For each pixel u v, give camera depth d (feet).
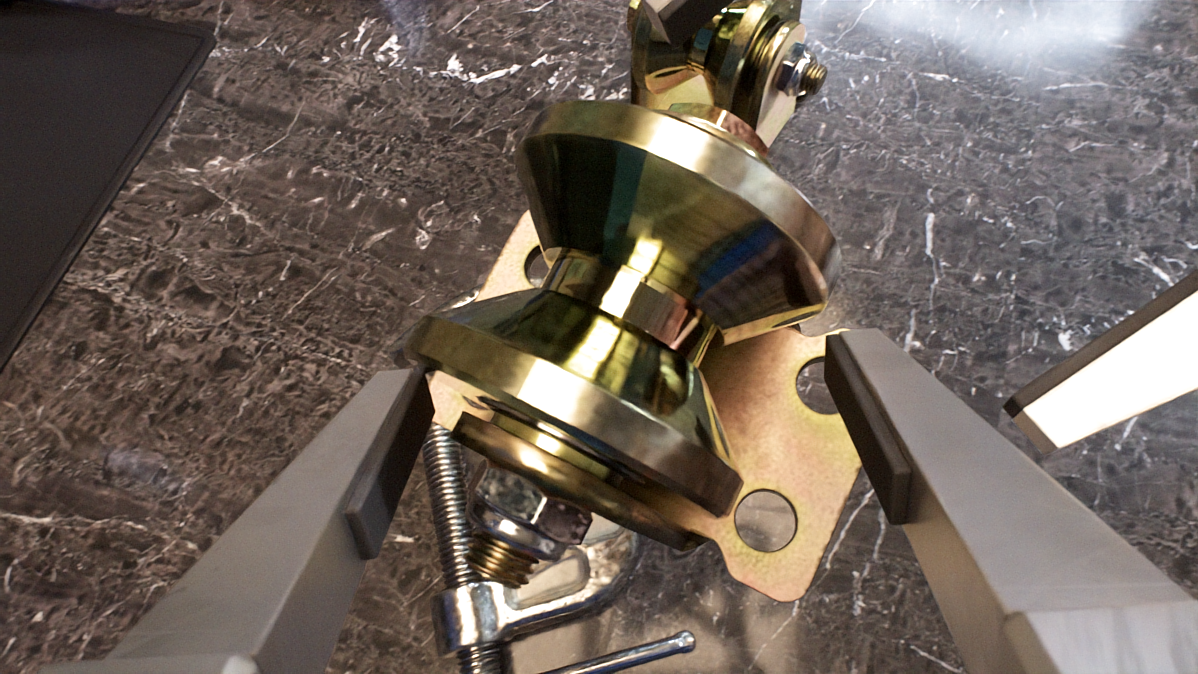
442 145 1.008
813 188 0.924
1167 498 0.740
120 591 0.807
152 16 1.168
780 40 0.774
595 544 0.720
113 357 0.926
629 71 1.028
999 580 0.207
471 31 1.088
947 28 1.003
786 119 0.946
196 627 0.228
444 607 0.699
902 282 0.861
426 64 1.070
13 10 1.199
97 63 1.131
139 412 0.892
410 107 1.041
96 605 0.804
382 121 1.036
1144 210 0.867
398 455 0.324
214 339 0.922
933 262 0.867
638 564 0.765
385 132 1.027
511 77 1.045
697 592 0.748
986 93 0.955
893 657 0.708
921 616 0.720
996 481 0.244
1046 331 0.821
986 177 0.905
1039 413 0.277
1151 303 0.273
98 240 1.002
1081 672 0.173
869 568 0.741
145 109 1.083
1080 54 0.964
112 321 0.948
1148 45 0.959
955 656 0.703
